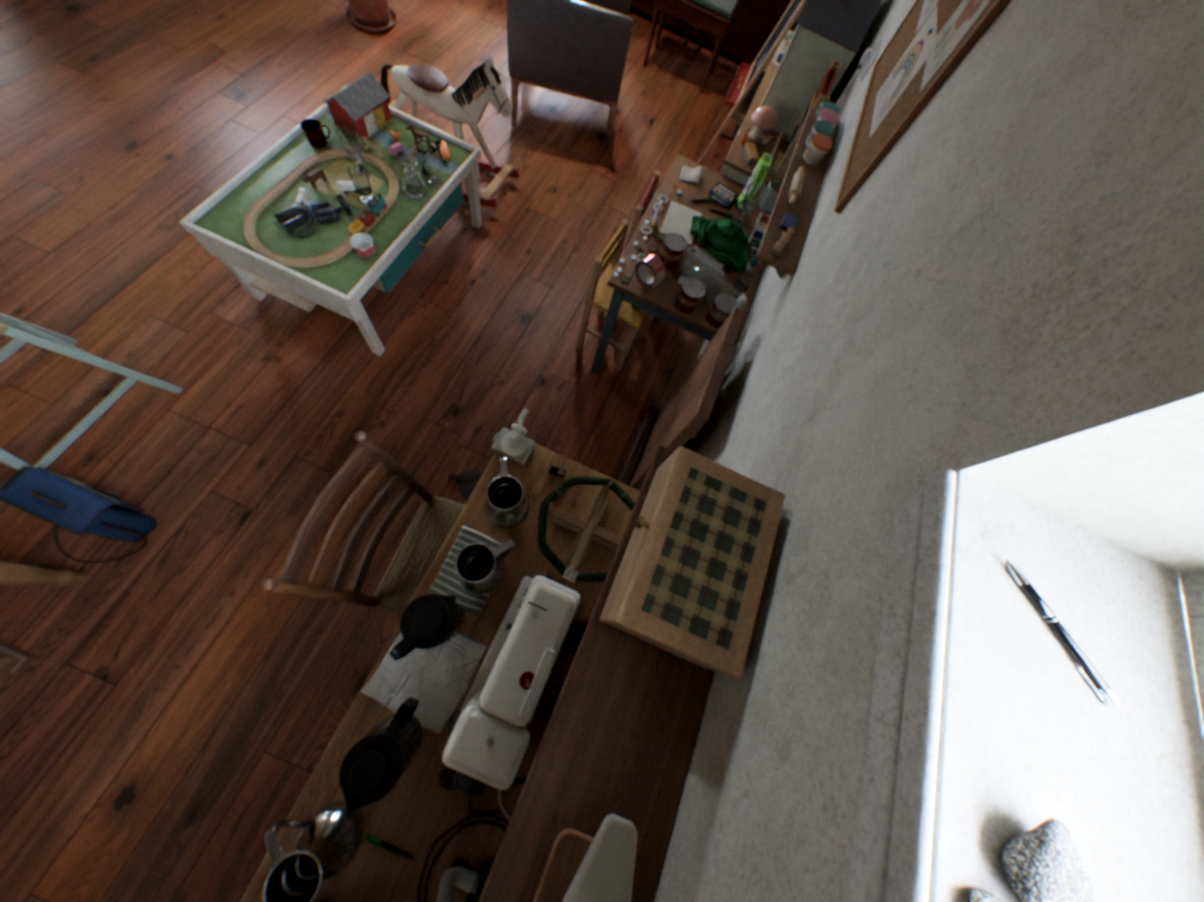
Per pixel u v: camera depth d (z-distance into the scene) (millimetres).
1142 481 359
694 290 1649
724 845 522
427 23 3147
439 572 1181
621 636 723
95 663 1555
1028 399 397
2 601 1568
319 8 2991
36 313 1940
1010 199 543
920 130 915
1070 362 375
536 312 2436
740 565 668
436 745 1046
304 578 1769
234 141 2467
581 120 3083
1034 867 294
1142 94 425
